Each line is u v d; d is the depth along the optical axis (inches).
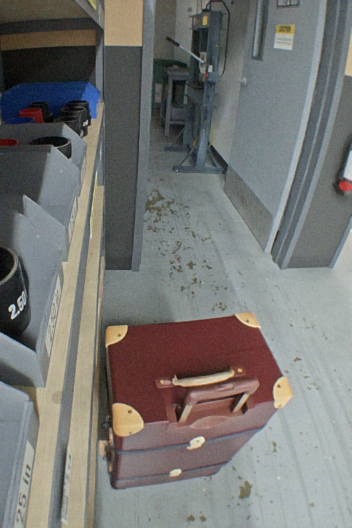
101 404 46.00
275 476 33.92
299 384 46.60
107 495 33.82
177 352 24.91
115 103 52.84
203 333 26.49
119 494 33.94
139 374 23.23
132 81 50.63
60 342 12.27
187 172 121.80
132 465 25.91
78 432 22.97
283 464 35.26
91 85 48.59
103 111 49.03
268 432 40.08
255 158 81.97
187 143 140.65
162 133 166.78
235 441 25.21
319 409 41.91
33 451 8.13
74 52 47.96
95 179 26.64
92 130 37.02
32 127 25.51
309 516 27.57
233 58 106.76
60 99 40.43
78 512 17.37
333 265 72.26
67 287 14.97
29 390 10.38
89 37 46.55
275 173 71.56
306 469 33.81
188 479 35.33
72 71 49.77
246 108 85.02
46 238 13.91
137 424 19.62
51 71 49.73
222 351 24.77
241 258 77.07
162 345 25.56
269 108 71.73
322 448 36.06
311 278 69.81
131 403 21.13
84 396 25.87
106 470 36.94
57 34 46.23
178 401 21.14
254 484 33.47
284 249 71.13
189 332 26.65
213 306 63.72
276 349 53.49
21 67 49.23
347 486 29.72
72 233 18.57
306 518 27.44
